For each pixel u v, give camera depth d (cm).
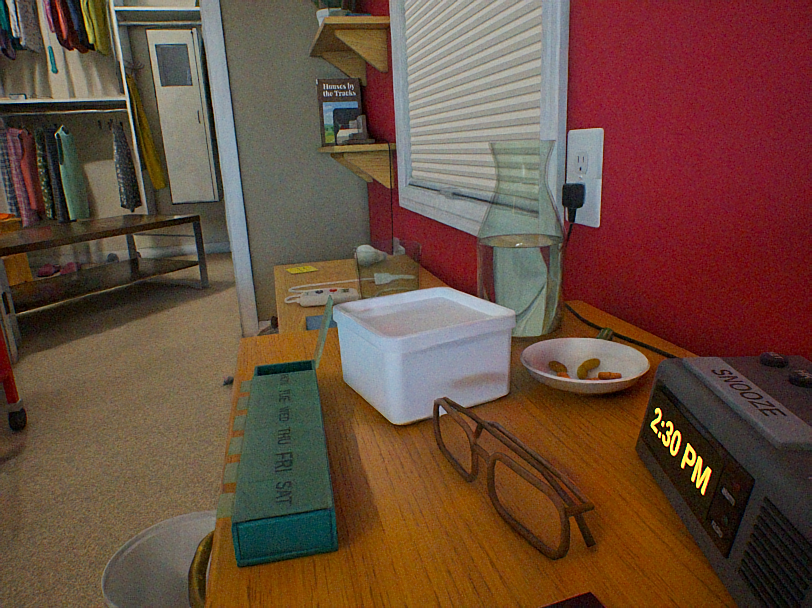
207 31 217.4
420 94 154.7
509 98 101.1
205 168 410.9
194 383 207.9
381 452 40.1
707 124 54.8
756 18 48.2
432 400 43.6
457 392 44.5
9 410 175.1
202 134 405.1
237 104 226.9
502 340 45.3
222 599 27.6
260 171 235.1
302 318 116.1
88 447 165.4
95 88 432.7
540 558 29.2
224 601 27.5
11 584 112.9
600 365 51.7
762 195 49.5
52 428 178.3
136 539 85.5
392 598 27.1
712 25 52.9
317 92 214.3
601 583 27.4
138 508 135.4
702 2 53.8
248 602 27.3
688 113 57.1
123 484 145.7
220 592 28.0
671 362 36.0
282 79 228.2
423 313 48.8
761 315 51.0
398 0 161.0
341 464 38.8
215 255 469.3
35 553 121.5
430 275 148.4
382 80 193.8
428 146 153.2
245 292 245.1
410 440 41.5
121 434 172.2
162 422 178.6
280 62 226.5
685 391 32.8
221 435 168.5
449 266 141.5
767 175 48.8
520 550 29.9
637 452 37.9
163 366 226.4
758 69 48.6
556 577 27.9
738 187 52.0
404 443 41.2
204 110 401.7
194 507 134.7
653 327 66.1
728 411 29.3
